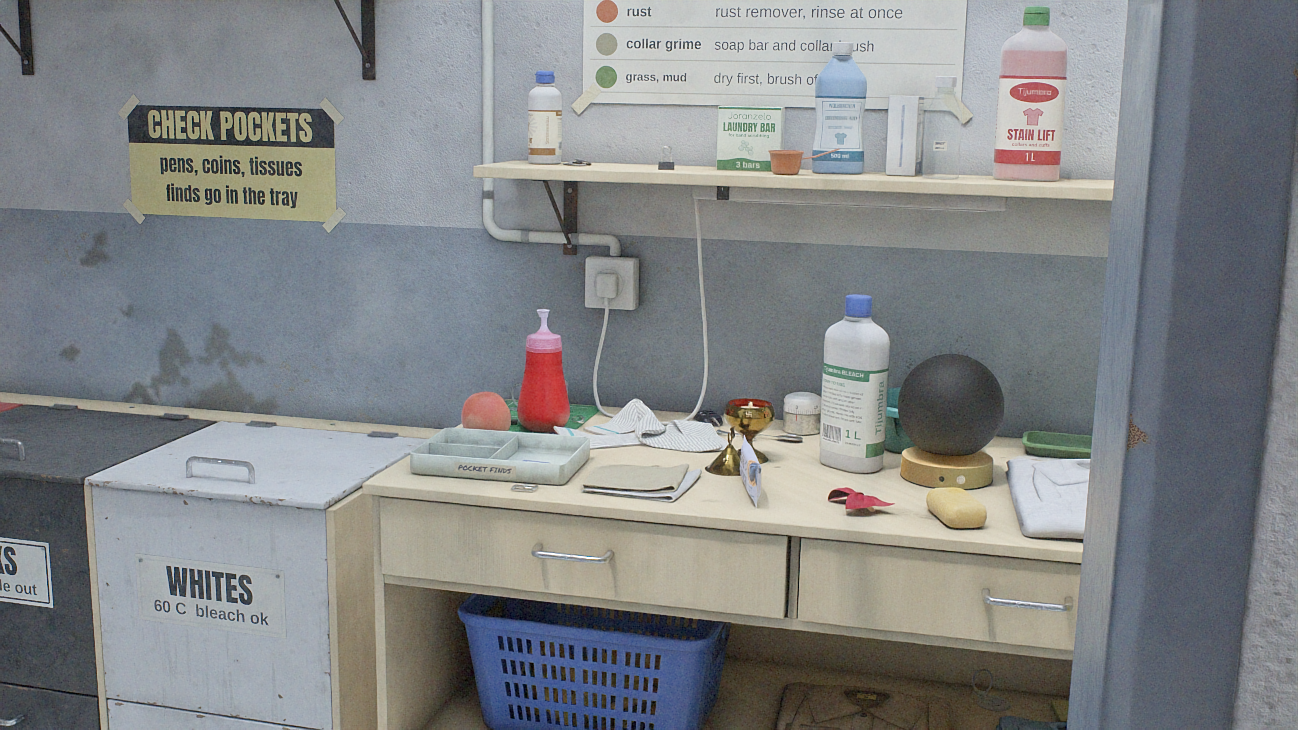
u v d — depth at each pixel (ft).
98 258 8.559
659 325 7.725
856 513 5.968
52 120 8.459
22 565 7.284
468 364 8.062
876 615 5.807
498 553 6.197
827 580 5.832
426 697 7.033
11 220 8.669
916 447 6.671
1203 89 1.298
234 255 8.315
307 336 8.293
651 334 7.747
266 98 8.069
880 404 6.537
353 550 6.988
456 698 7.345
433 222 7.951
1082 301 7.127
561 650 7.364
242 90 8.098
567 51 7.564
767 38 7.272
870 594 5.796
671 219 7.594
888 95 7.171
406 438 7.948
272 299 8.306
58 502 7.151
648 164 7.569
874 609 5.804
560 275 7.817
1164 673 1.411
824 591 5.845
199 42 8.110
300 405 8.393
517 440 6.826
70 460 7.355
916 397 6.327
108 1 8.210
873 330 6.482
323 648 6.909
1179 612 1.395
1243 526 1.364
